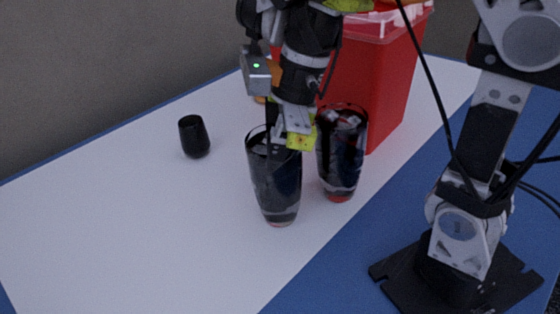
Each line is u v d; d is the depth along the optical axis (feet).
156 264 1.729
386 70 1.918
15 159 2.717
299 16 1.231
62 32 2.656
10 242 1.903
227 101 2.947
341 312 1.481
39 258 1.805
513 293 1.455
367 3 1.217
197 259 1.736
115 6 2.874
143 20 3.088
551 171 2.040
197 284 1.628
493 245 1.387
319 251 1.727
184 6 3.333
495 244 1.390
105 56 2.955
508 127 0.997
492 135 1.036
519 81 0.932
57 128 2.870
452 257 1.332
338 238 1.780
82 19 2.726
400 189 2.016
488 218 1.154
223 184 2.150
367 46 1.821
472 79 2.949
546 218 1.780
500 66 0.935
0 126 2.567
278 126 1.368
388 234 1.777
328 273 1.629
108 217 2.000
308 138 1.307
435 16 5.969
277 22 1.329
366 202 1.957
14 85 2.544
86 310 1.562
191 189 2.135
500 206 1.127
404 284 1.525
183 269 1.696
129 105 3.271
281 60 1.384
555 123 0.901
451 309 1.423
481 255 1.246
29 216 2.050
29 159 2.792
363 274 1.612
